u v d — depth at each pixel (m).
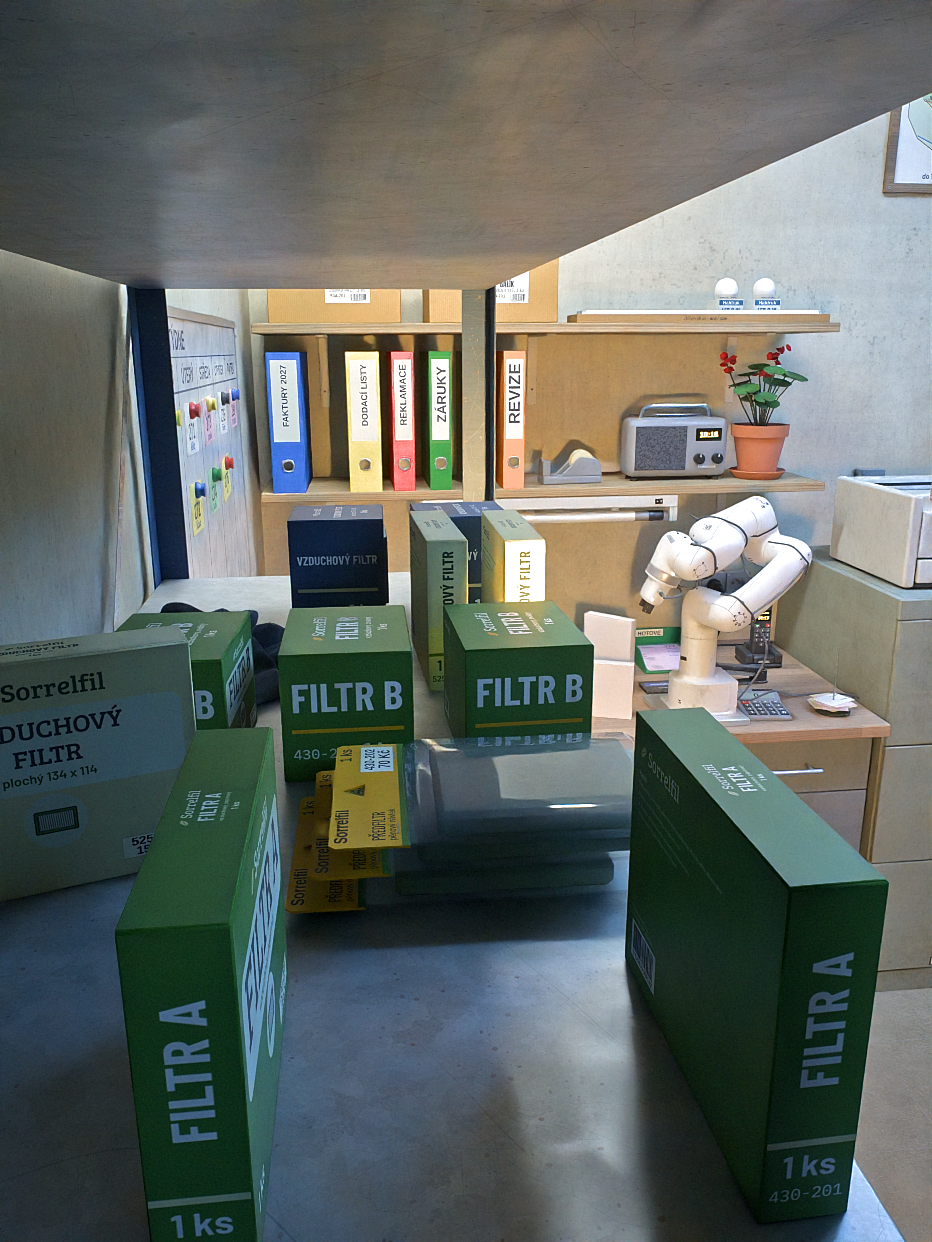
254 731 0.377
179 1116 0.265
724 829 0.310
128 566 1.045
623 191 0.417
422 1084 0.356
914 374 2.645
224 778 0.336
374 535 0.889
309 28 0.204
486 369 1.125
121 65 0.230
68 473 0.837
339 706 0.594
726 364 2.423
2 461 0.681
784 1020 0.278
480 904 0.471
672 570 2.058
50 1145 0.329
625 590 2.718
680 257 2.491
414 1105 0.346
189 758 0.353
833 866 0.277
